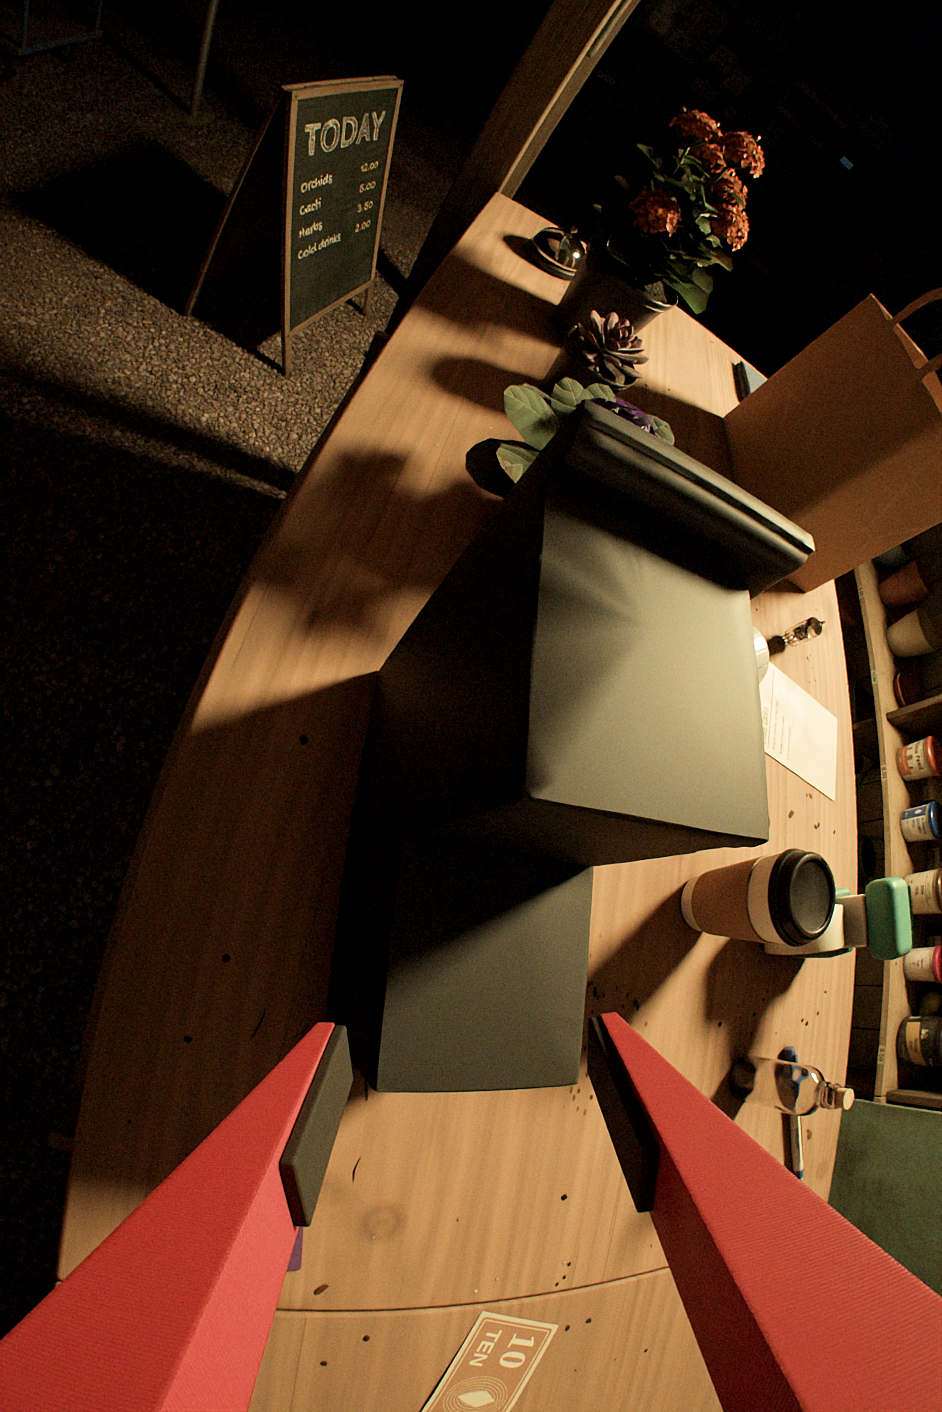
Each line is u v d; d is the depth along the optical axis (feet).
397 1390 0.648
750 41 7.250
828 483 1.630
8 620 3.068
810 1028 1.438
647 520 0.571
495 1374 0.731
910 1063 3.677
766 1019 1.362
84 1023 2.659
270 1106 0.183
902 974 4.079
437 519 1.321
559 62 1.527
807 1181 1.267
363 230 4.393
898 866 4.454
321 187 3.457
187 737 0.915
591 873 0.785
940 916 4.704
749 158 1.137
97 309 3.952
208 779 0.913
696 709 0.527
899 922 1.221
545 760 0.432
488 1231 0.861
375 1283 0.731
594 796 0.442
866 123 8.030
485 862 0.718
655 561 0.570
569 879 0.766
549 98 1.681
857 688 6.004
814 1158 1.305
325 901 0.950
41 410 3.502
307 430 4.710
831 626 2.150
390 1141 0.852
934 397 1.669
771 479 1.893
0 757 2.850
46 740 3.039
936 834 4.319
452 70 10.419
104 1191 0.598
